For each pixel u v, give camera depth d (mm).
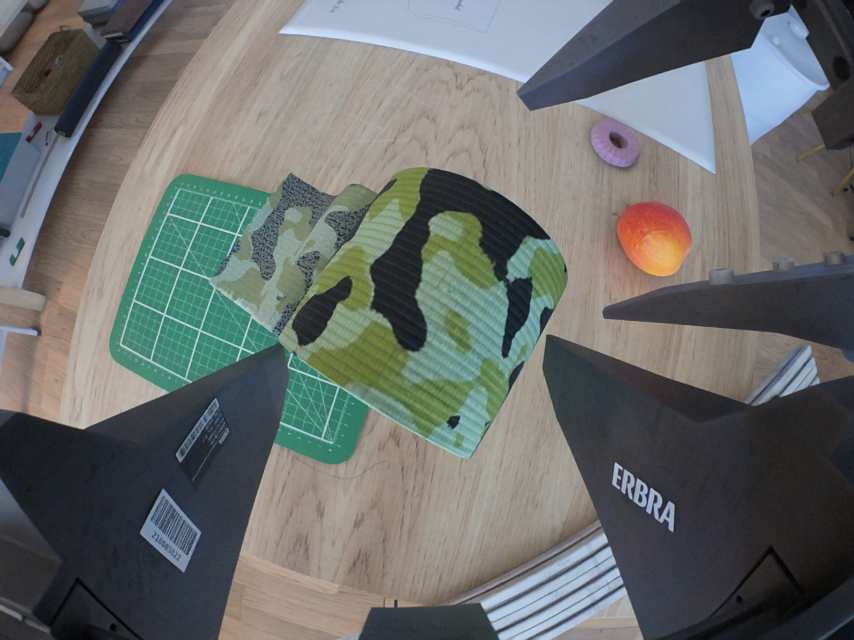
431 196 81
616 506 68
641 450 61
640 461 61
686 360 369
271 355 89
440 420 75
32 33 1340
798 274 55
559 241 374
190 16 1379
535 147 385
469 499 341
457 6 407
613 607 334
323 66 384
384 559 330
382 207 86
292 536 327
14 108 1267
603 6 429
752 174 409
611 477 70
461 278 76
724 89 428
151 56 1339
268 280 127
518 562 336
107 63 1080
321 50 387
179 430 54
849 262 58
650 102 406
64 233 1215
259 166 365
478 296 77
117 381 331
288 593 1129
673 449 53
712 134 409
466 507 340
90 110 1104
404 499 338
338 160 370
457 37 399
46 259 1195
